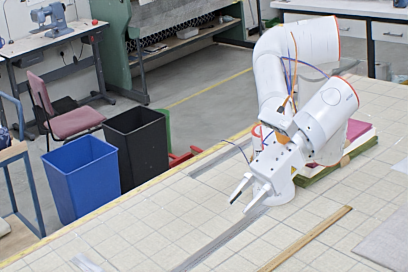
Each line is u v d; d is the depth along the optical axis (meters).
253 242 1.763
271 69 1.449
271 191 1.093
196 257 1.745
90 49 6.356
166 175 2.264
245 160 2.252
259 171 1.120
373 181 1.944
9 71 5.490
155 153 4.027
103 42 6.197
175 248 1.812
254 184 1.985
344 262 1.601
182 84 6.199
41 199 4.419
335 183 1.978
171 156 4.509
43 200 4.398
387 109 2.423
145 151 3.969
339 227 1.749
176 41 6.420
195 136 4.929
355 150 2.100
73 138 4.173
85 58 6.017
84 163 4.122
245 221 1.869
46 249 1.947
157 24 5.691
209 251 1.760
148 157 3.996
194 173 2.225
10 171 4.998
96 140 4.028
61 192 3.790
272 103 1.334
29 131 5.621
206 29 6.646
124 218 2.032
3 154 3.262
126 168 4.004
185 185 2.163
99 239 1.940
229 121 5.078
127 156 3.923
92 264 1.814
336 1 4.291
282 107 1.127
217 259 1.721
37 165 5.005
